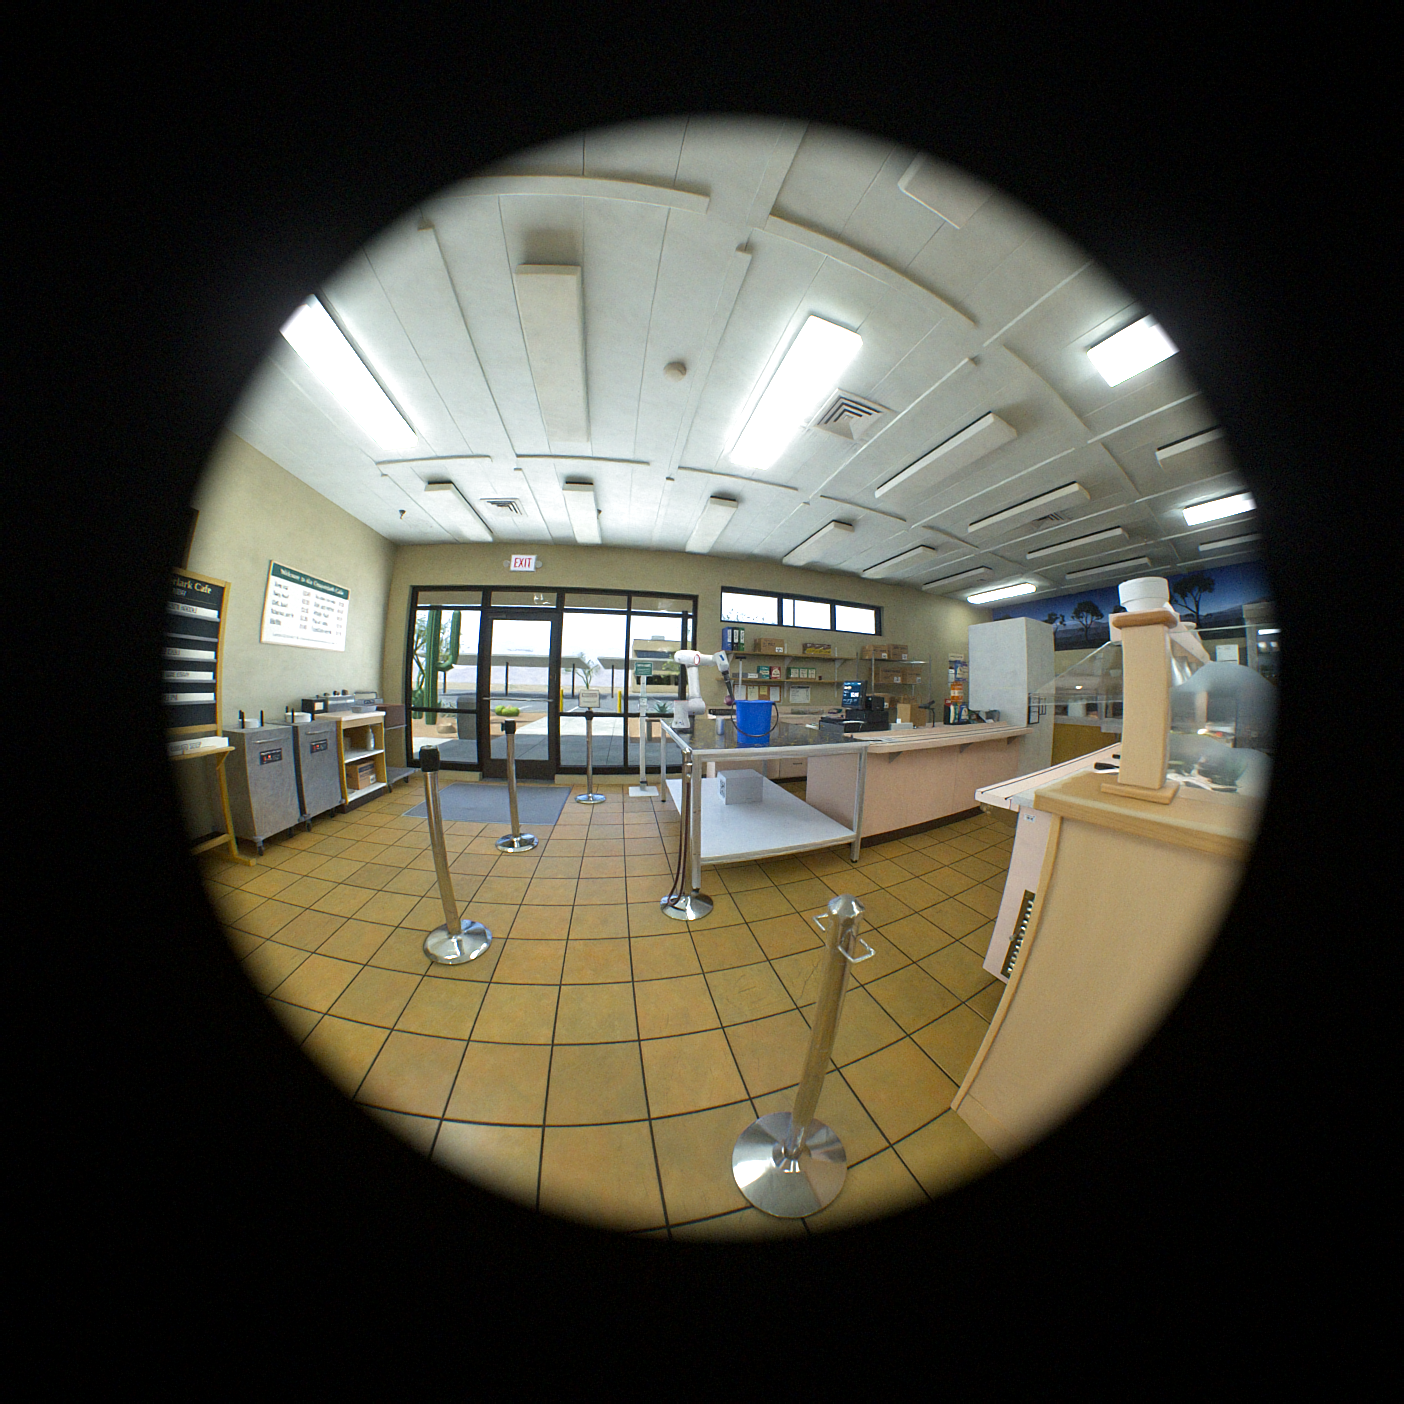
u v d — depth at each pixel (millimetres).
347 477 1894
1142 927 312
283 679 1811
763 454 2243
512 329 1139
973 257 692
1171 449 1098
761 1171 420
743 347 1407
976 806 2905
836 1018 449
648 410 1899
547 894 1753
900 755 2605
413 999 788
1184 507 1575
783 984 1189
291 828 1468
